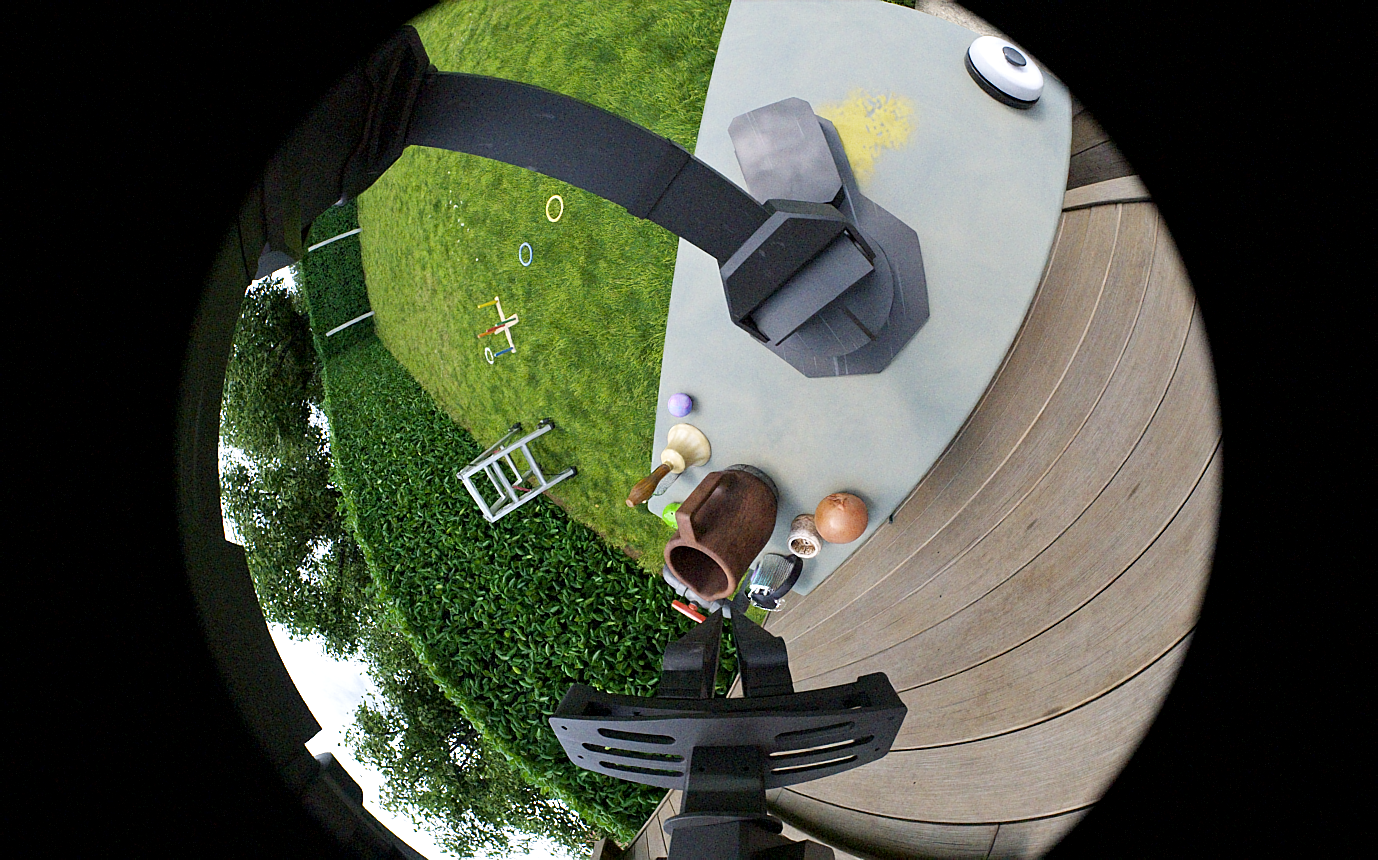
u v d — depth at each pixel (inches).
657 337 49.88
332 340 163.88
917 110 4.00
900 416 11.91
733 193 4.42
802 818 11.82
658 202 4.53
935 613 16.87
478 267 61.79
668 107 24.23
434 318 93.87
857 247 5.43
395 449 115.01
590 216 40.67
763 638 5.57
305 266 85.58
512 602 83.41
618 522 95.51
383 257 103.11
